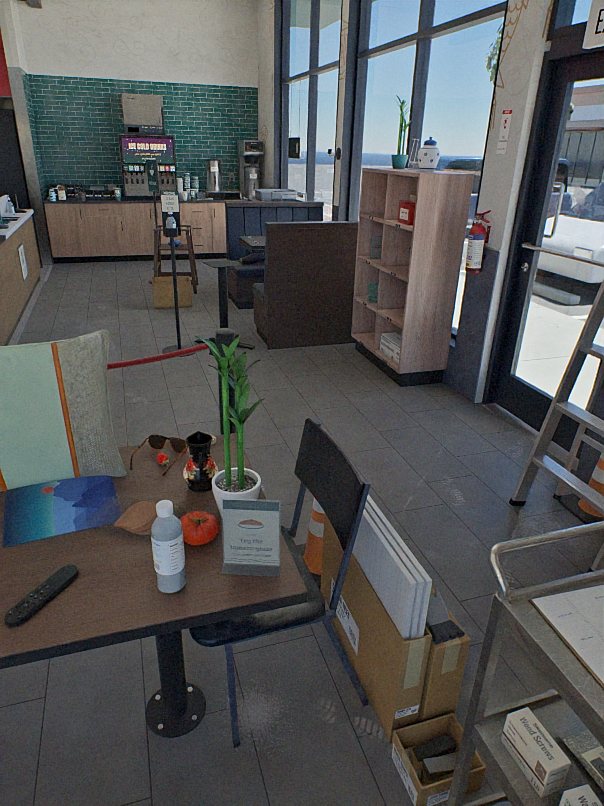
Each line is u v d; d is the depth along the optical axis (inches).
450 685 64.12
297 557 68.99
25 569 48.77
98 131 321.36
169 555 44.59
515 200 134.13
